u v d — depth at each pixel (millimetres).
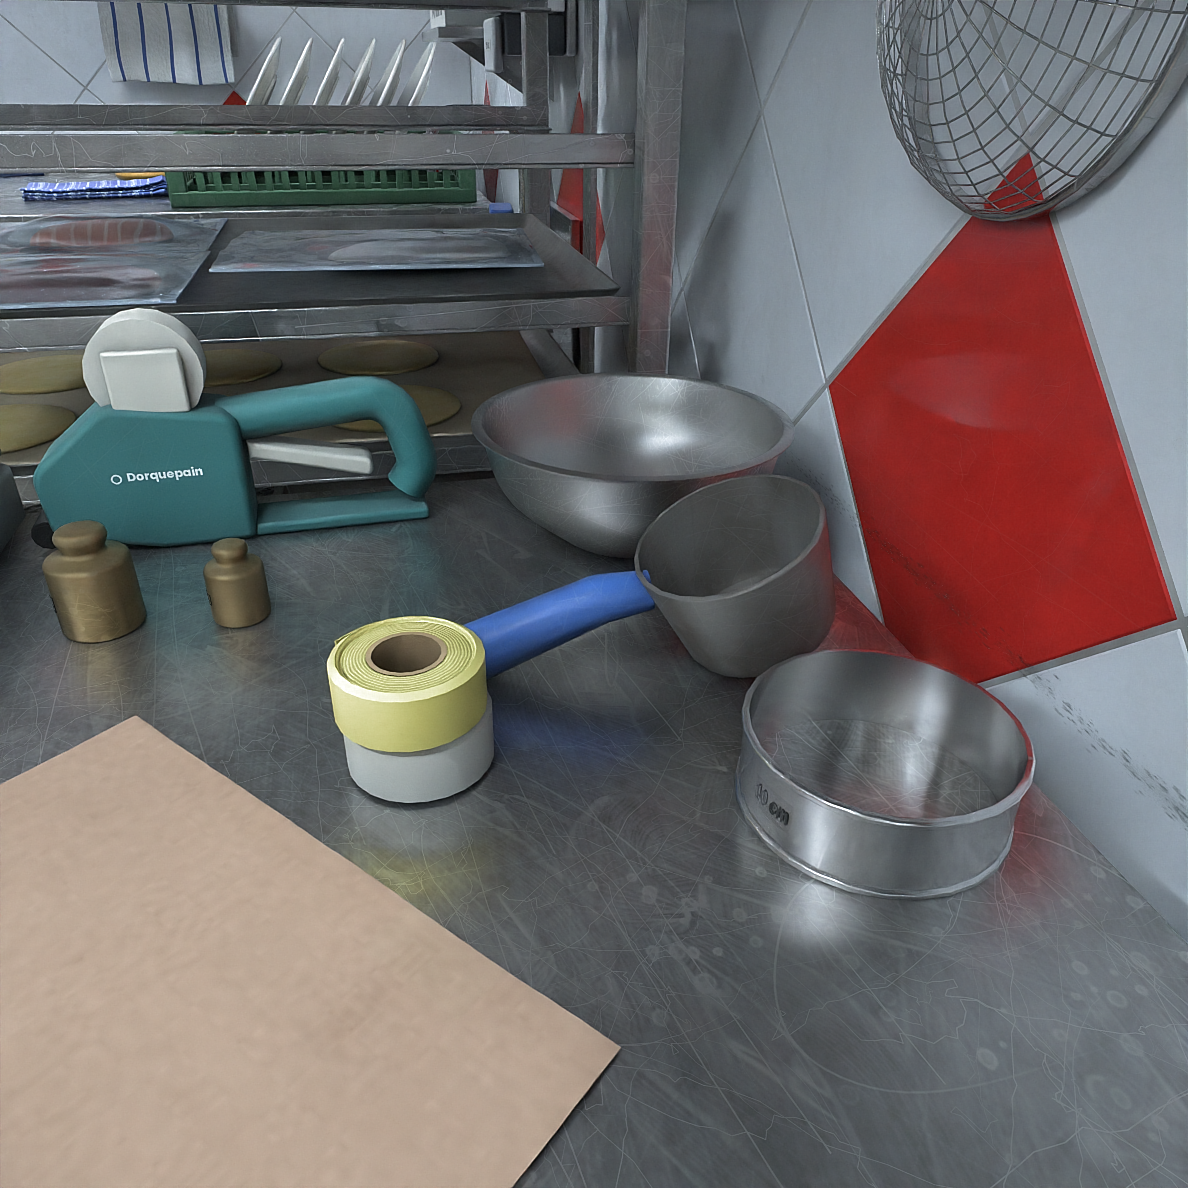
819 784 363
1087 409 361
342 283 767
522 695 411
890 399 500
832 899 313
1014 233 391
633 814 347
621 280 1004
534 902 310
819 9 531
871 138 492
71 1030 263
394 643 357
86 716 394
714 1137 243
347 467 544
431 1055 259
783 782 314
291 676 422
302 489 922
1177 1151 241
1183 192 309
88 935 291
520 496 490
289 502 568
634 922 303
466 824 341
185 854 323
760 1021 272
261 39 1923
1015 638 418
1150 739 347
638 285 644
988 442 422
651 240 629
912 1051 265
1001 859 325
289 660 433
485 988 278
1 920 296
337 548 533
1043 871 325
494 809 348
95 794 348
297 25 1925
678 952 293
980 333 420
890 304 492
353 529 555
